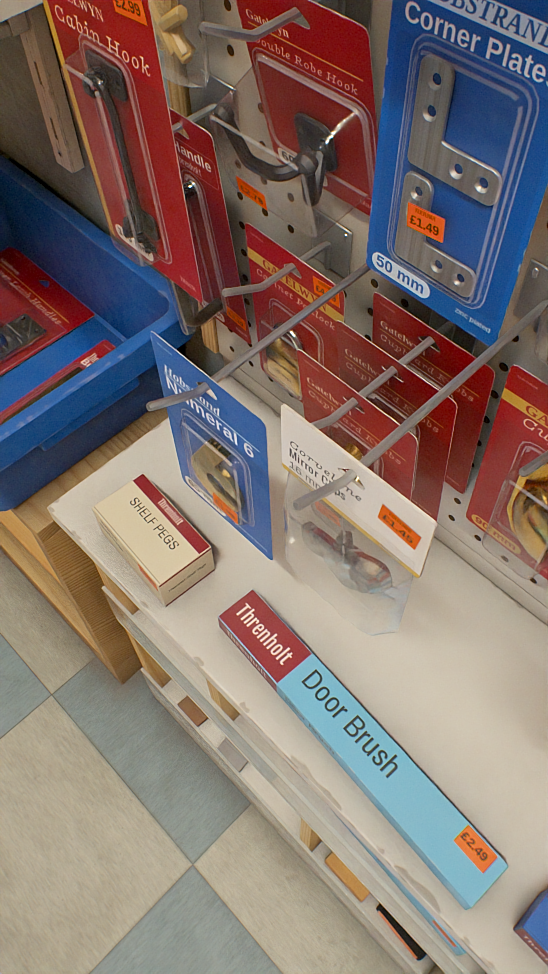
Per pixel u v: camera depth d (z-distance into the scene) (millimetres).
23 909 943
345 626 594
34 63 653
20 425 643
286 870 960
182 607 604
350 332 445
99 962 912
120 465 679
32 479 725
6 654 1119
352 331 442
